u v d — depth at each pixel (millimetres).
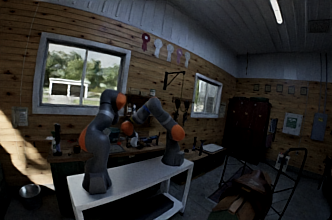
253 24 2440
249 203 720
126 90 2101
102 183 813
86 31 1543
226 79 4081
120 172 1156
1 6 720
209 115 3671
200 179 2698
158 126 2621
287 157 2890
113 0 1656
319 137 2355
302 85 2822
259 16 2100
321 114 2342
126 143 1908
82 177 946
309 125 2662
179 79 2784
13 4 816
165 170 1321
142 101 2317
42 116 1372
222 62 3800
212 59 3444
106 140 863
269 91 3632
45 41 1231
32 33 1095
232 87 4437
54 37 1282
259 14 2041
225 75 4009
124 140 2025
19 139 1179
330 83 2168
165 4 2247
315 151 2462
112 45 1828
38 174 1358
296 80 2957
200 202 1956
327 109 2260
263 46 3289
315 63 2459
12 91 1069
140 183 1041
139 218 1204
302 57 2746
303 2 1257
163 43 2393
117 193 864
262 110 3439
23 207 1022
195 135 3425
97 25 1618
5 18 807
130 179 1075
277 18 1820
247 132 3783
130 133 1397
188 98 3043
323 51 2201
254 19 2254
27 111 1208
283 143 3240
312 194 1781
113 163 1529
